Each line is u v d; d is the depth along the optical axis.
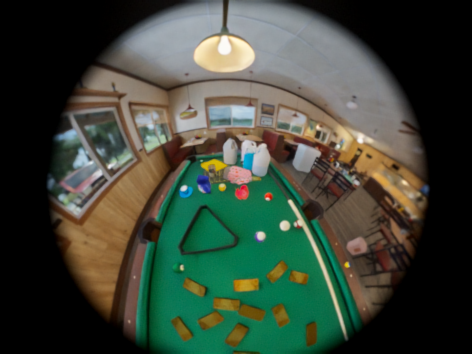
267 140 2.690
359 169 3.109
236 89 1.739
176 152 2.262
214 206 0.536
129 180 0.805
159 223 0.394
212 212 0.465
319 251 0.267
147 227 0.332
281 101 2.066
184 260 0.270
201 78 1.222
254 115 2.511
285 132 2.992
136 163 0.953
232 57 0.163
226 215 0.489
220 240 0.375
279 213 0.494
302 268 0.228
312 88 1.022
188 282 0.189
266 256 0.310
